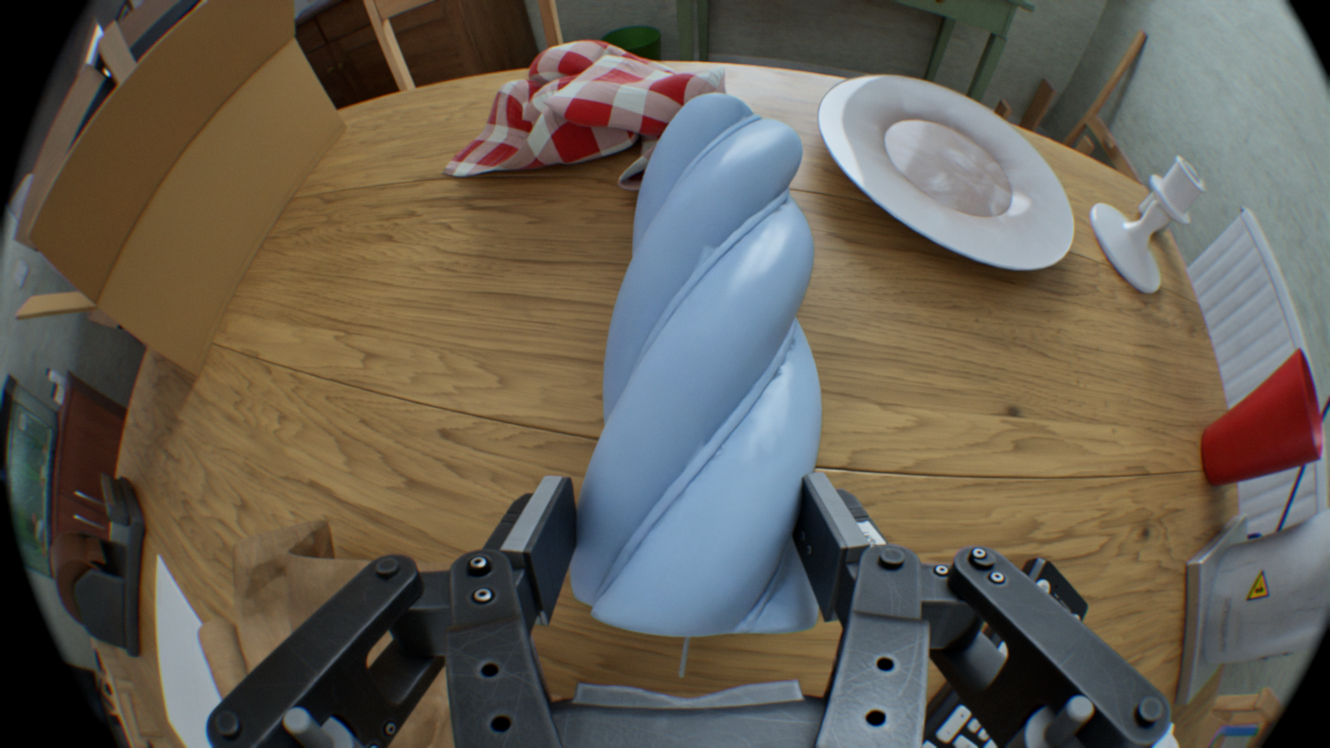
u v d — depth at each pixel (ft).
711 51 4.750
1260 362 1.057
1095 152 3.293
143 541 0.426
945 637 0.203
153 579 0.384
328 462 0.574
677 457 0.353
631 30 4.380
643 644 0.468
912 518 0.522
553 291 0.700
